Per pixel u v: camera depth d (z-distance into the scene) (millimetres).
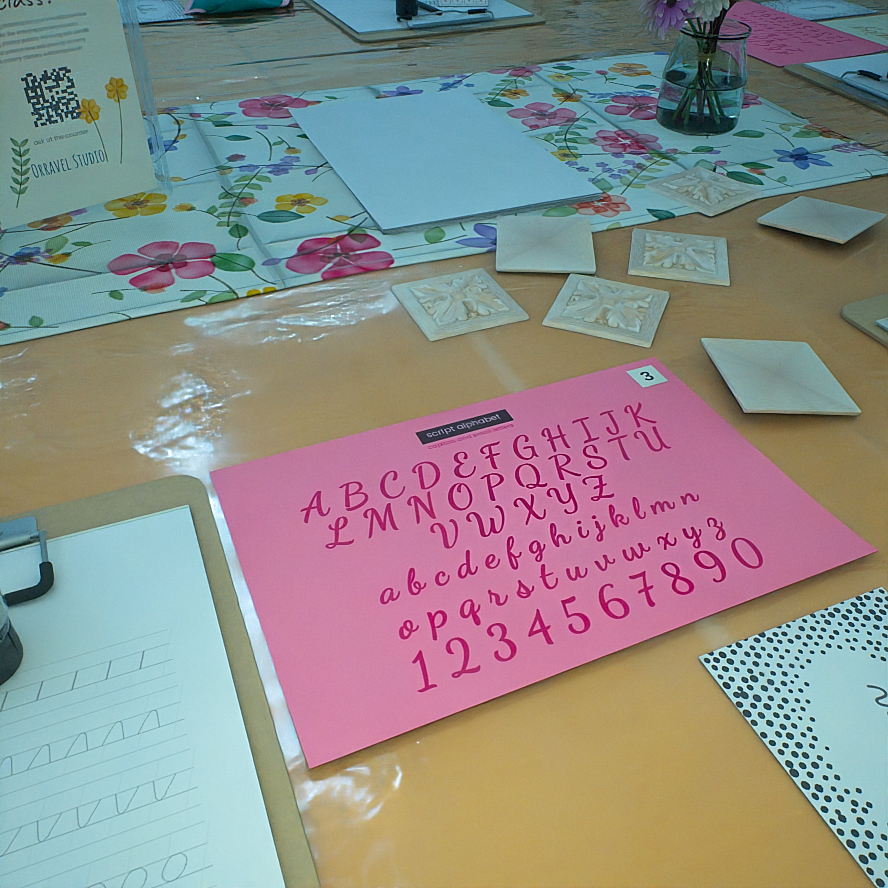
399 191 609
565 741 283
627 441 403
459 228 578
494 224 583
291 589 330
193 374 444
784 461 395
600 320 483
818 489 381
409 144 682
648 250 553
